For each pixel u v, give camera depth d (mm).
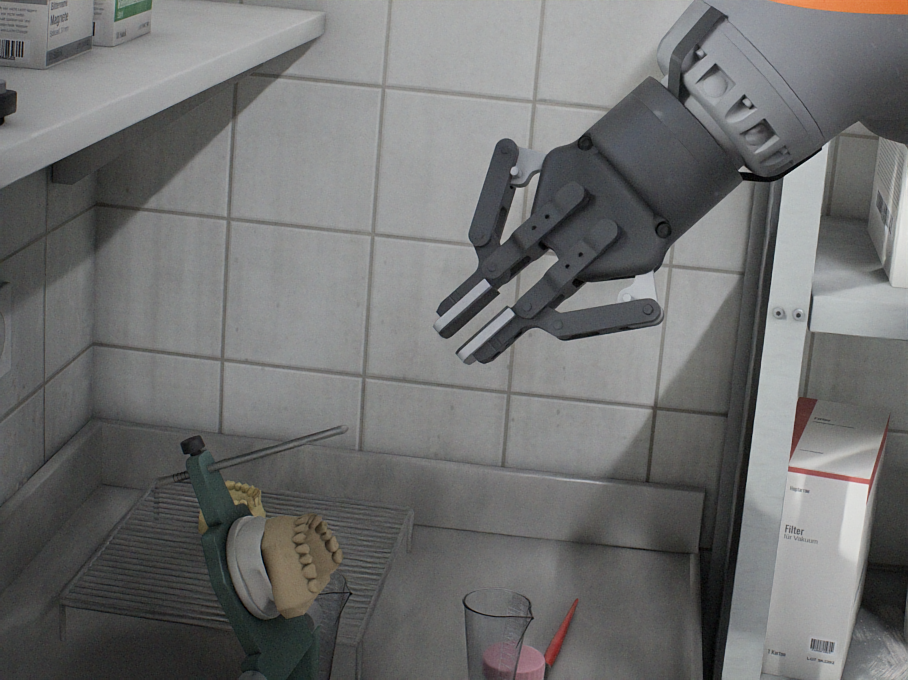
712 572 1703
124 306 1662
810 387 1677
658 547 1691
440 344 1668
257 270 1654
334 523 1554
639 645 1475
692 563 1666
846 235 1547
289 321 1664
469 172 1636
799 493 1411
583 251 856
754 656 1361
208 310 1662
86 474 1628
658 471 1694
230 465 1078
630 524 1687
